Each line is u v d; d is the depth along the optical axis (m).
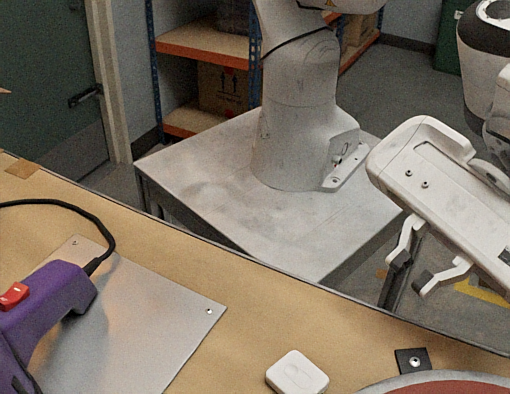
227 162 0.770
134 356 0.368
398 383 0.329
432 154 0.375
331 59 0.607
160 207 0.816
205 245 0.482
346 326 0.403
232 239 0.623
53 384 0.339
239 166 0.762
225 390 0.349
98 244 0.473
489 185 0.340
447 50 3.114
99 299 0.415
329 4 0.520
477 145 2.407
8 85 1.506
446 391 0.319
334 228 0.646
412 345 0.385
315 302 0.424
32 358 0.357
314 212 0.673
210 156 0.784
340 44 2.701
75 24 1.697
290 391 0.338
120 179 2.070
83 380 0.345
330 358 0.376
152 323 0.396
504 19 0.363
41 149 1.756
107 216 0.513
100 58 1.834
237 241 0.620
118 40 1.825
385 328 0.400
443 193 0.353
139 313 0.405
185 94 2.416
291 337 0.393
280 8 0.588
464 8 2.871
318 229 0.643
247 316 0.410
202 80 2.233
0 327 0.286
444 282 0.337
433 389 0.321
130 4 1.810
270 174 0.712
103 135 2.077
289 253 0.604
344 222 0.656
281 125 0.662
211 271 0.453
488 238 0.322
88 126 1.966
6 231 0.486
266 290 0.435
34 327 0.321
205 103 2.308
